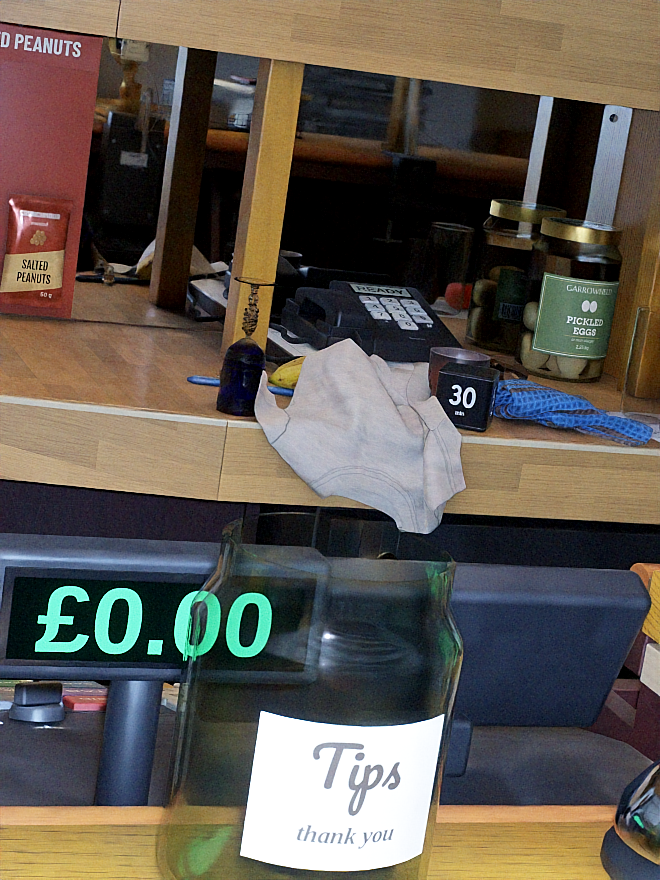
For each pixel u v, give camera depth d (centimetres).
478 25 240.8
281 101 236.8
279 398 228.5
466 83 242.2
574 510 229.2
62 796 84.6
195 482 213.6
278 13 232.4
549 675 93.9
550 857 73.6
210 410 216.5
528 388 233.8
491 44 242.0
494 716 94.9
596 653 93.7
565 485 227.9
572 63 246.0
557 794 93.1
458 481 221.6
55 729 94.7
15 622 75.8
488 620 90.4
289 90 236.8
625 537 231.8
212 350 252.7
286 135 238.1
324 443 215.6
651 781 72.4
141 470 212.4
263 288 242.2
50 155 251.9
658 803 71.3
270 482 216.0
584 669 94.3
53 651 76.6
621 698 123.3
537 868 72.5
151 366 236.3
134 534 234.9
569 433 233.0
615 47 247.3
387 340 247.4
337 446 215.7
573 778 95.8
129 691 78.5
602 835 76.4
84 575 76.2
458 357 239.4
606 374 279.0
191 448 212.6
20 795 84.1
